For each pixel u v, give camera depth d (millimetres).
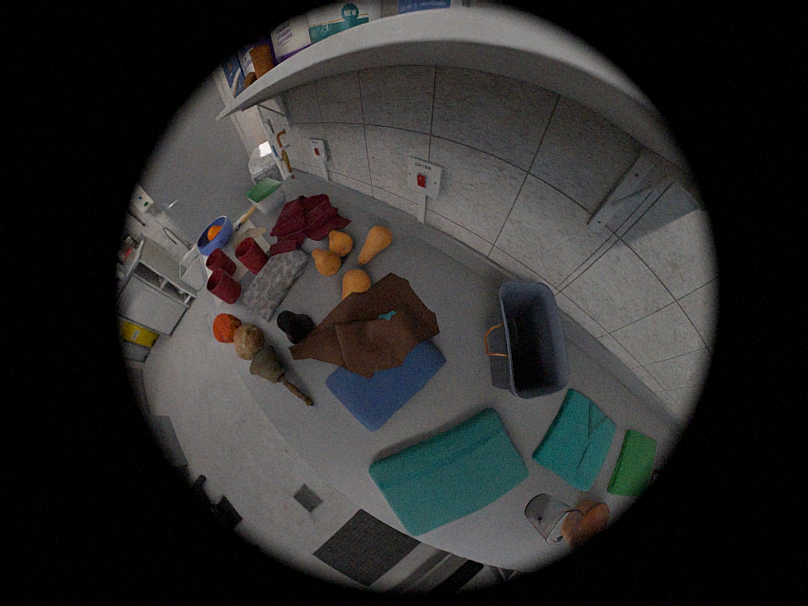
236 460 721
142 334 784
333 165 542
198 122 456
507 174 274
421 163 345
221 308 421
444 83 192
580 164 175
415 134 310
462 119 236
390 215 550
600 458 238
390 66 194
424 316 444
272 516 550
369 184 524
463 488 239
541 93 133
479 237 437
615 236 203
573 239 272
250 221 605
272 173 959
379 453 302
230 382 1024
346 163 499
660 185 73
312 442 297
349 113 330
